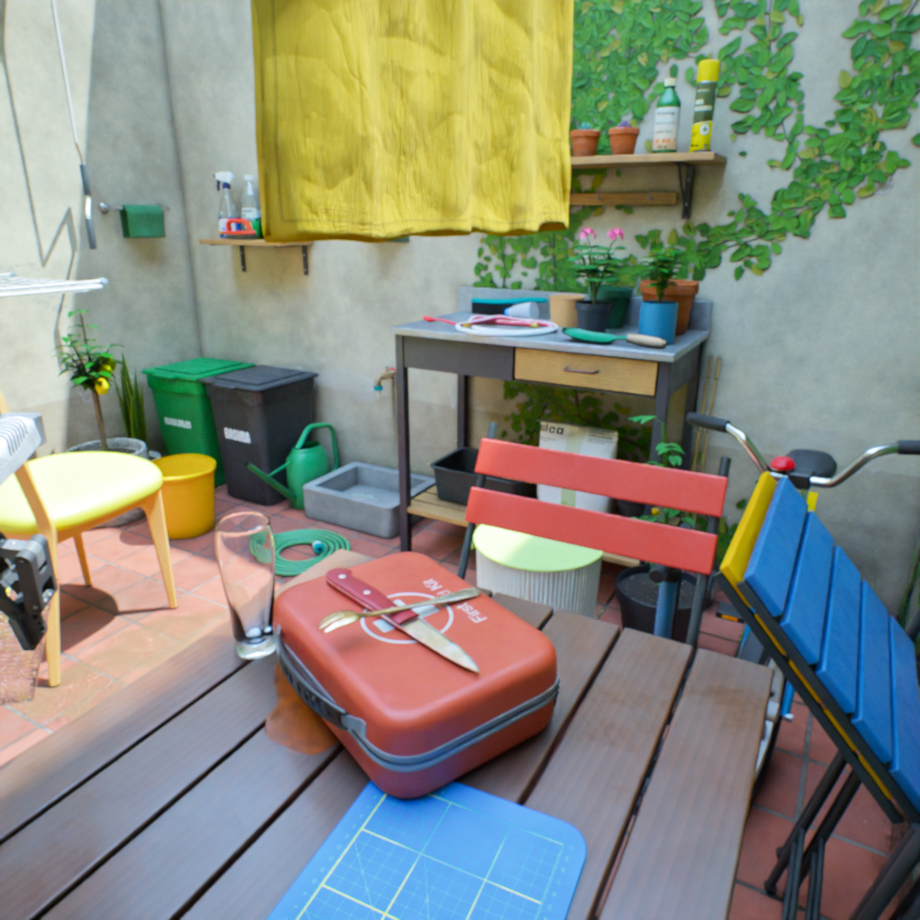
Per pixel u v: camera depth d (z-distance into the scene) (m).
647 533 1.090
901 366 1.930
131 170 2.872
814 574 0.862
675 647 0.736
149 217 2.887
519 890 0.467
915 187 1.800
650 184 2.118
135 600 2.184
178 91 2.944
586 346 1.893
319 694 0.557
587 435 2.211
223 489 3.073
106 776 0.563
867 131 1.811
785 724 1.661
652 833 0.513
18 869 0.483
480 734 0.550
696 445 2.227
